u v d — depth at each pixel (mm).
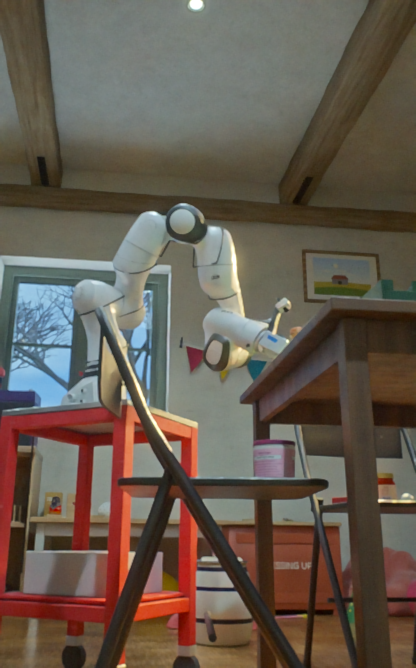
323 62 3509
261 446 1350
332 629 2835
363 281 4520
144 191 4544
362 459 1048
